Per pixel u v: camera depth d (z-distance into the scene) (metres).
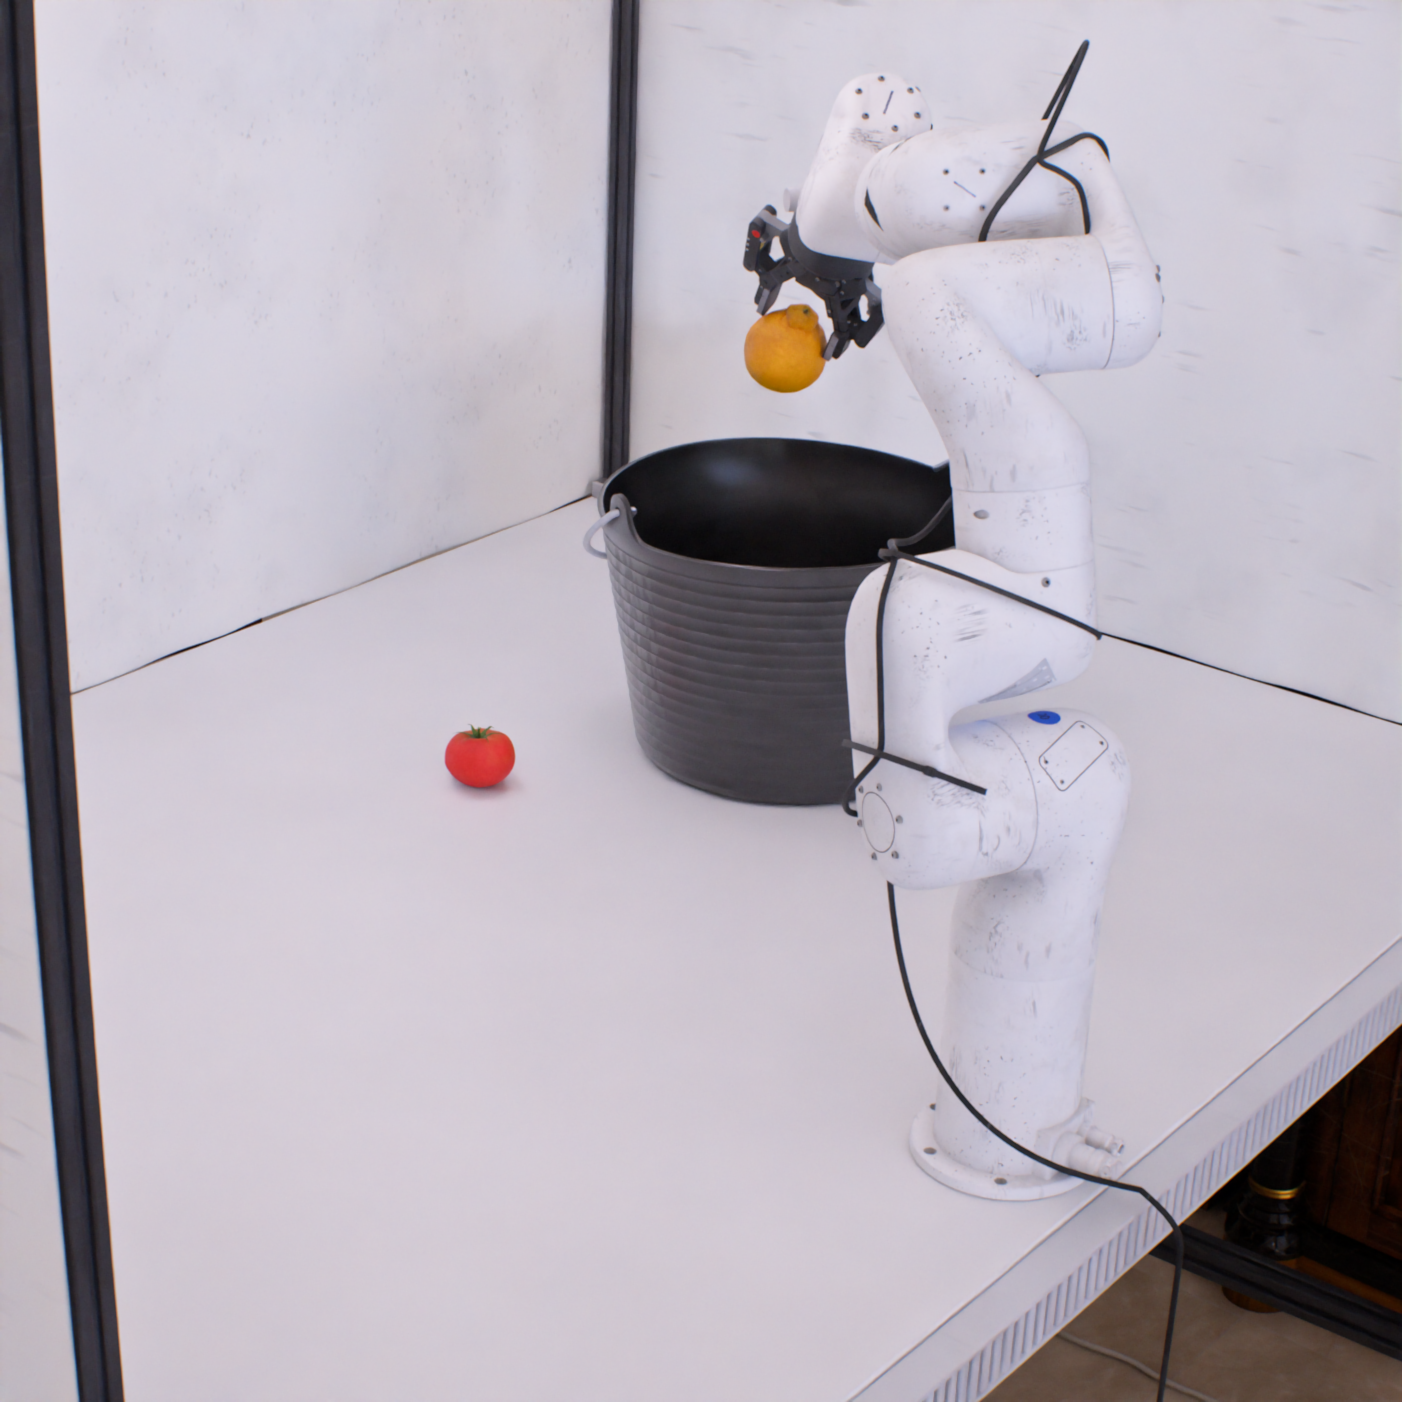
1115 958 2.064
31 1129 1.007
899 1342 1.622
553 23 2.722
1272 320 2.444
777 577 2.161
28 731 0.939
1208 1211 3.193
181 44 2.348
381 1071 1.887
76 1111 1.013
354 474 2.673
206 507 2.528
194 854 2.176
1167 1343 1.768
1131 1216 1.755
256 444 2.563
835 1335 1.627
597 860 2.189
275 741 2.376
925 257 1.675
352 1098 1.854
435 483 2.777
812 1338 1.624
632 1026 1.953
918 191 1.740
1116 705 2.501
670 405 2.920
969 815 1.635
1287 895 2.166
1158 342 2.527
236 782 2.299
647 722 2.318
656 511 2.416
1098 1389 2.880
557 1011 1.970
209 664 2.526
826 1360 1.605
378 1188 1.756
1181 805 2.312
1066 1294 1.714
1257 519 2.515
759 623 2.188
